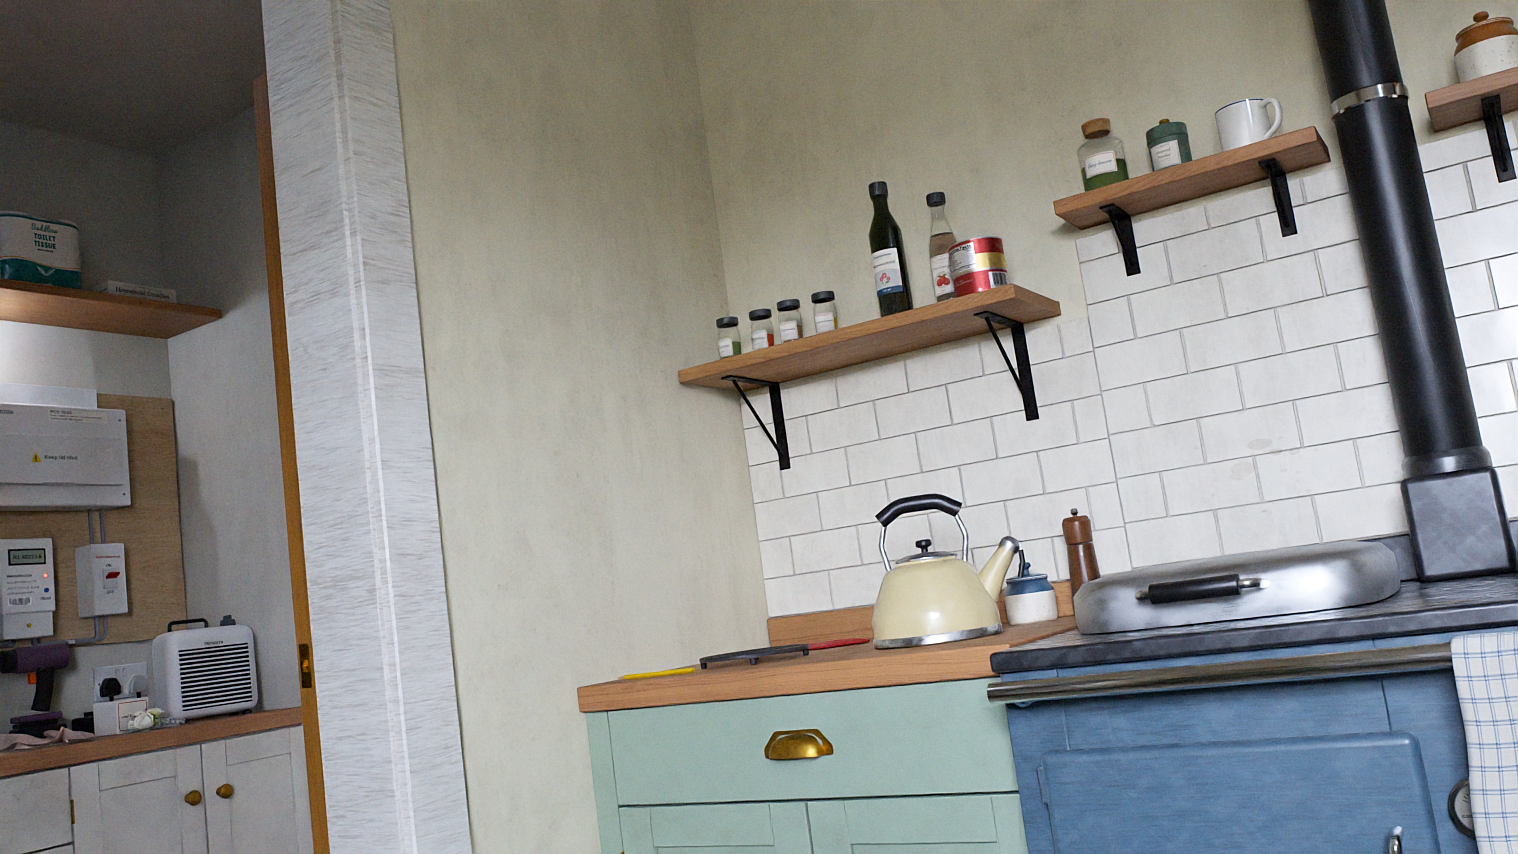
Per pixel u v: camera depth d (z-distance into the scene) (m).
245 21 2.896
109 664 3.182
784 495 2.491
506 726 1.836
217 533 3.328
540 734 1.892
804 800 1.770
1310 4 1.900
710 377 2.351
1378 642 1.310
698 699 1.847
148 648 3.278
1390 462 1.902
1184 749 1.382
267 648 3.191
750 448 2.533
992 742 1.612
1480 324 1.845
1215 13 2.088
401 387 1.765
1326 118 1.986
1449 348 1.760
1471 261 1.856
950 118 2.341
